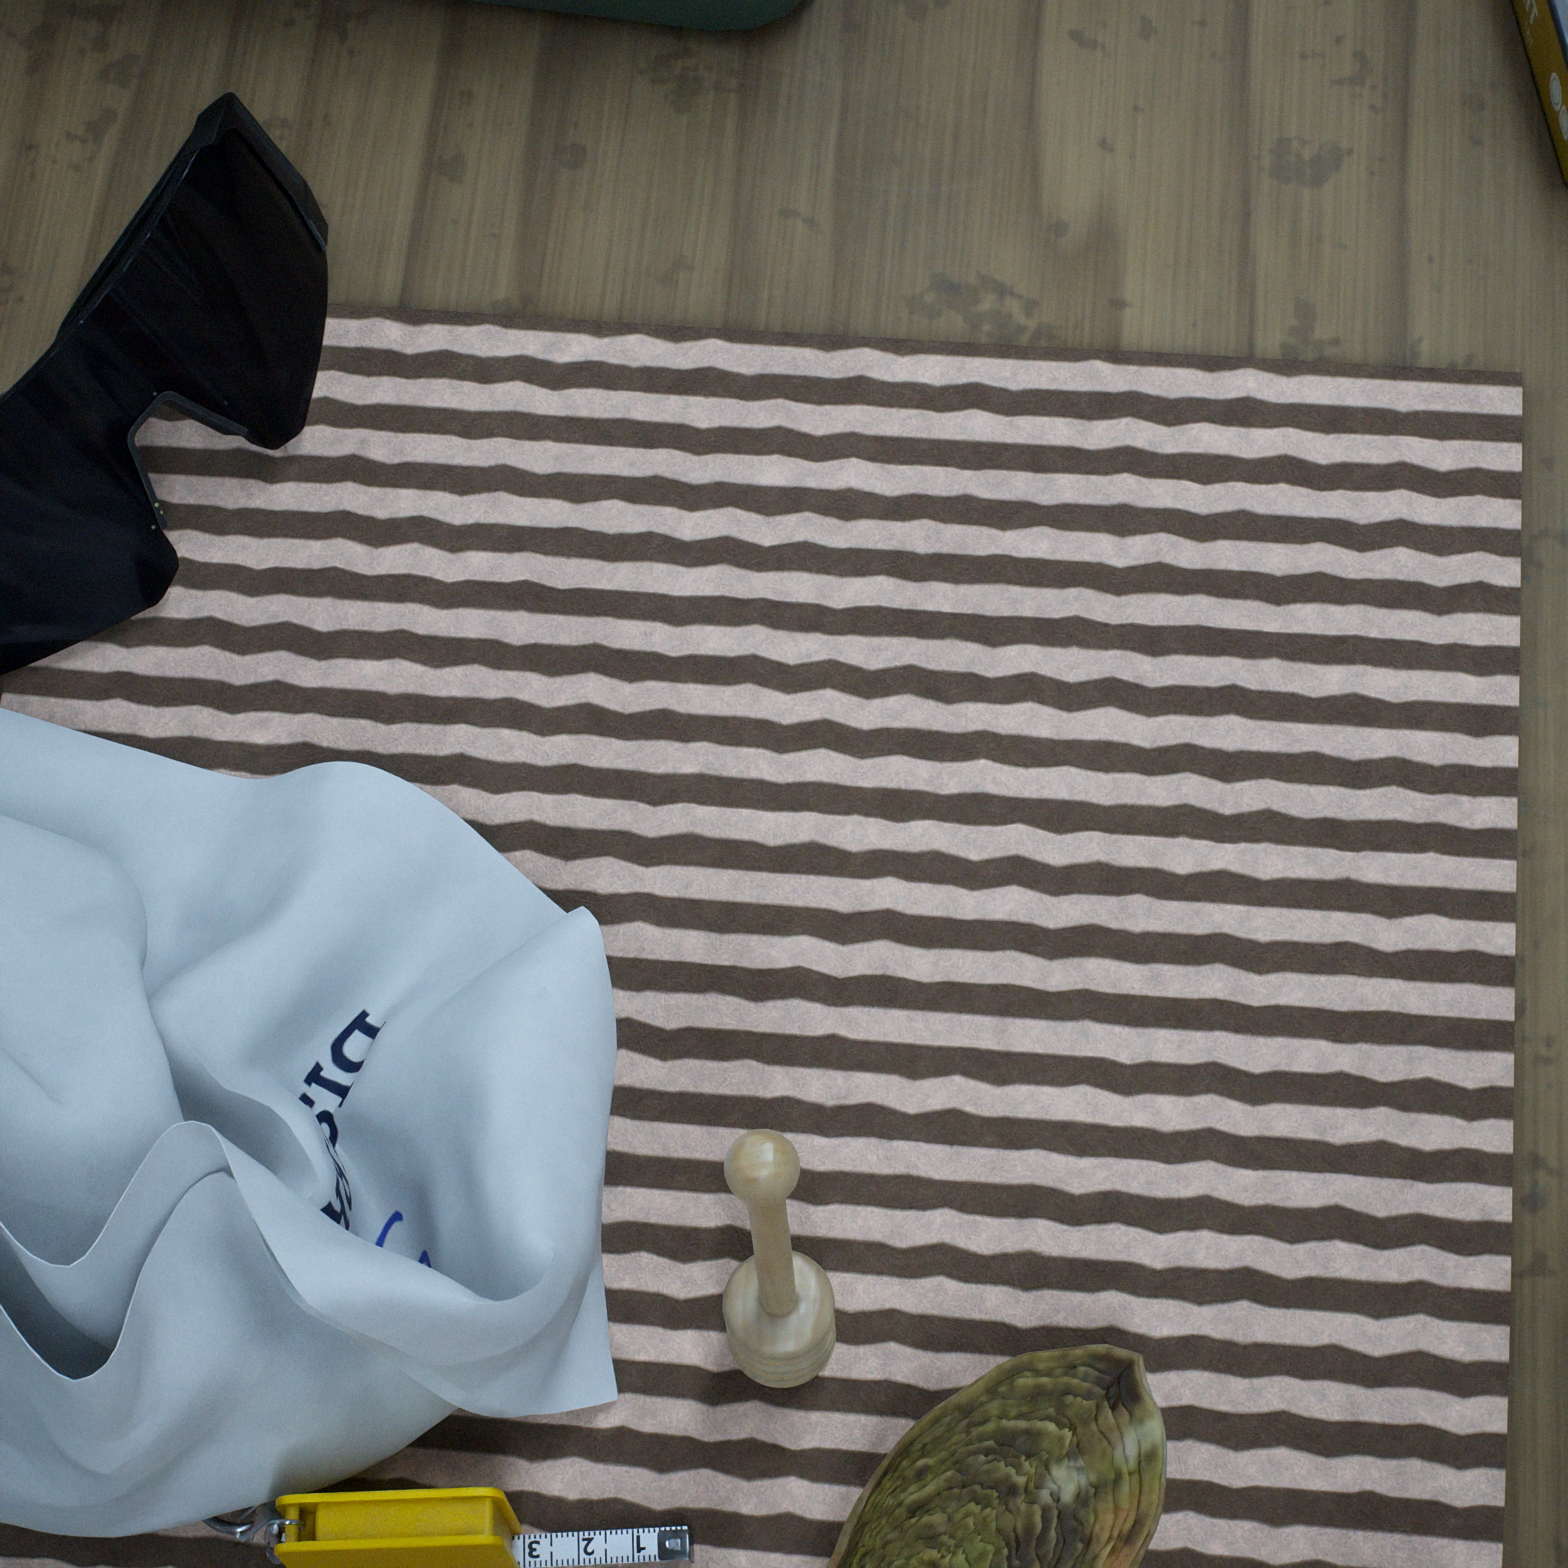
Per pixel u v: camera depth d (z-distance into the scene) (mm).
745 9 737
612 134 740
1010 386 707
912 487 698
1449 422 701
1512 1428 619
